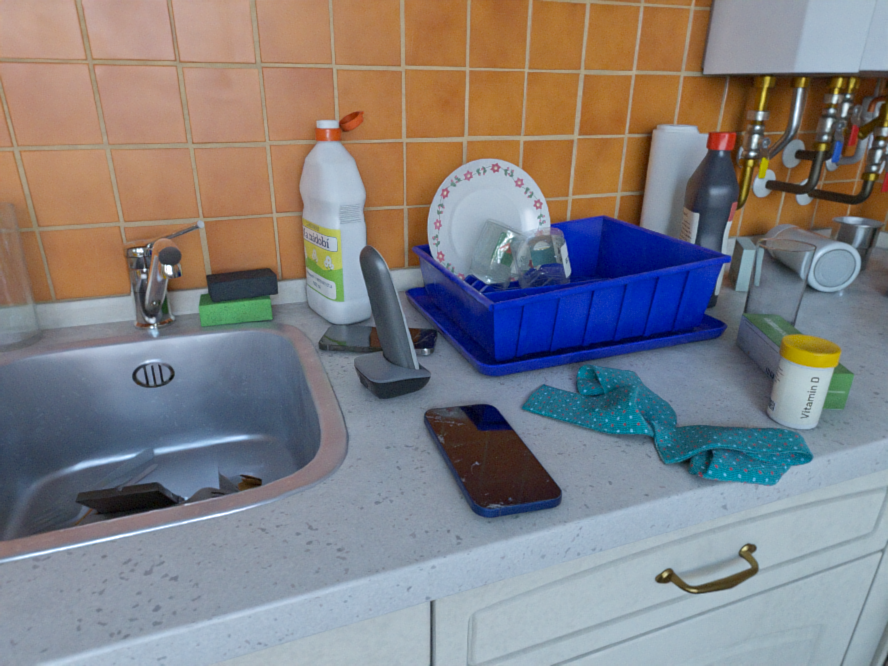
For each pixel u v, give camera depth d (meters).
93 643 0.351
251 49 0.780
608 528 0.466
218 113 0.793
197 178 0.813
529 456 0.517
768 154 1.015
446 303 0.815
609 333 0.741
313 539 0.433
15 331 0.784
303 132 0.839
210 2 0.746
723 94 1.062
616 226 0.944
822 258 0.947
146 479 0.771
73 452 0.771
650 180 1.001
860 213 1.292
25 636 0.355
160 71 0.753
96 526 0.441
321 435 0.564
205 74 0.772
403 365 0.627
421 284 0.967
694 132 0.948
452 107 0.900
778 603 0.641
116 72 0.738
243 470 0.791
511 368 0.672
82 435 0.770
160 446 0.811
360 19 0.812
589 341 0.736
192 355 0.789
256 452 0.827
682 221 0.902
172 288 0.853
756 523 0.572
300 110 0.827
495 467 0.499
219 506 0.463
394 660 0.465
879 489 0.635
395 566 0.409
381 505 0.468
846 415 0.605
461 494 0.482
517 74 0.916
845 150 1.212
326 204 0.756
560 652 0.537
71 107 0.735
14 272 0.777
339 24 0.805
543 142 0.972
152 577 0.398
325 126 0.754
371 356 0.651
